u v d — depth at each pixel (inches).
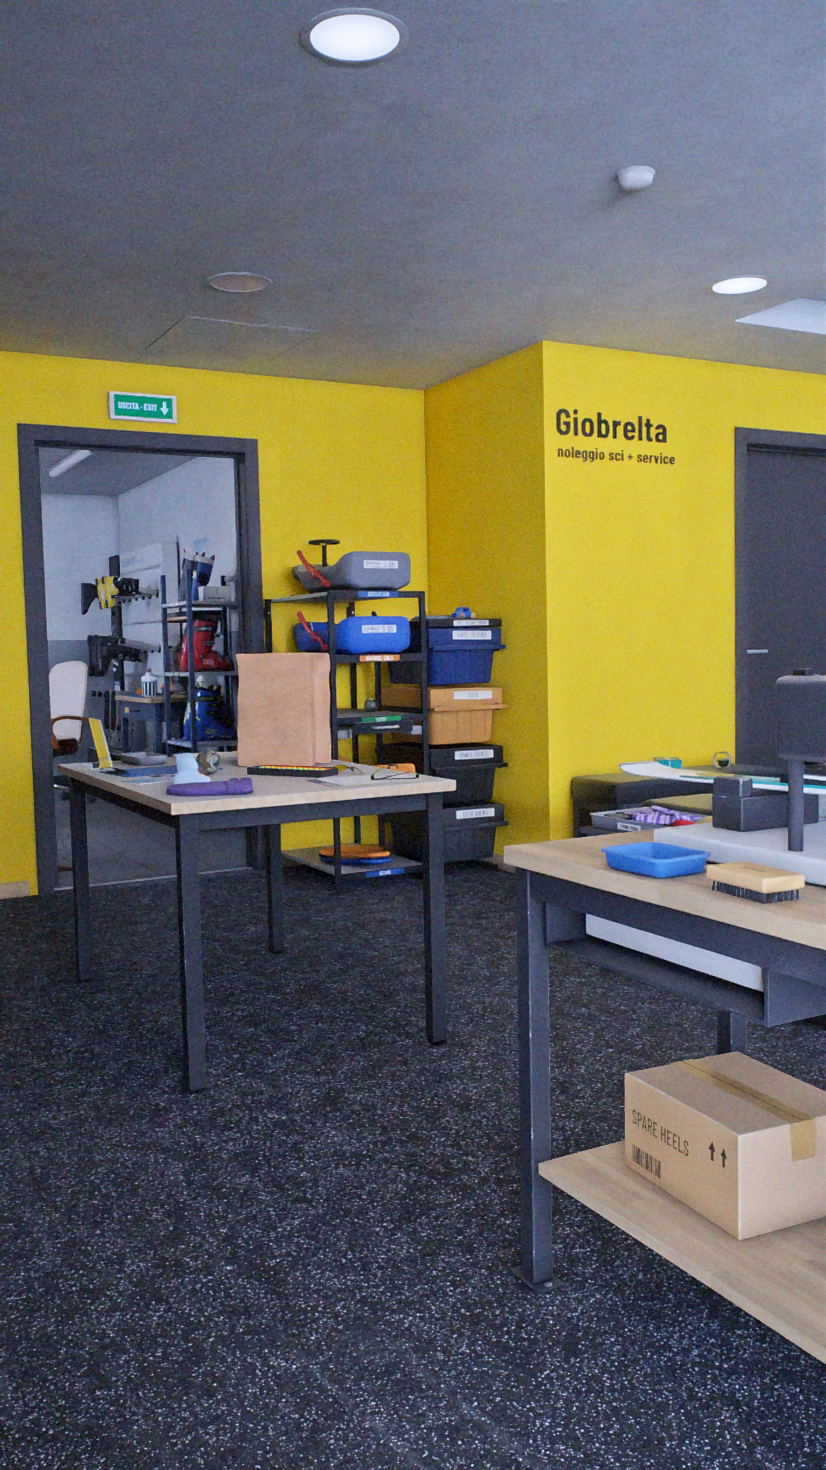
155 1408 68.87
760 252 167.28
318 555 242.13
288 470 238.08
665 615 229.13
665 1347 73.72
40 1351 74.79
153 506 368.77
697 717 234.29
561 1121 109.17
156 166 133.23
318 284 177.31
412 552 252.23
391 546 249.82
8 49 106.93
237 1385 70.86
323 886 221.08
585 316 197.76
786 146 131.66
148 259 164.42
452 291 182.28
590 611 220.73
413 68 112.10
